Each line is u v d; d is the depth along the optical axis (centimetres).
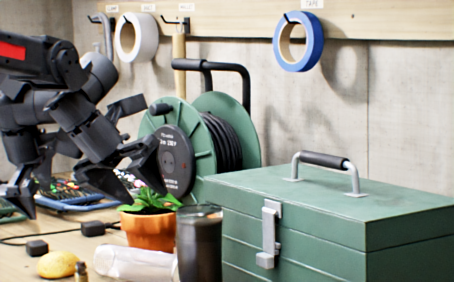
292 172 142.4
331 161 133.2
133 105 131.5
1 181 226.0
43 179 149.1
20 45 114.3
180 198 172.1
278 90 179.5
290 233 129.3
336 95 166.3
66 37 245.7
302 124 174.9
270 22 175.8
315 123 171.9
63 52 119.7
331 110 167.9
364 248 115.9
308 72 171.8
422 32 145.8
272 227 130.8
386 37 152.0
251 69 185.7
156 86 216.0
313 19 161.1
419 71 149.9
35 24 239.9
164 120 172.3
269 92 181.9
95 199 199.2
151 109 167.8
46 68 119.0
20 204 141.4
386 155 158.1
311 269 125.8
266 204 133.1
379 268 117.5
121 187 135.0
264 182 141.7
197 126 165.2
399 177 156.2
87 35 240.6
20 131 136.7
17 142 137.1
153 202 155.9
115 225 186.4
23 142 137.4
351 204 124.8
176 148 169.0
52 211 201.4
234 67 170.8
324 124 169.9
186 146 166.6
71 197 215.3
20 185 135.8
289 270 130.5
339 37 161.0
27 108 133.5
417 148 152.2
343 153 166.7
